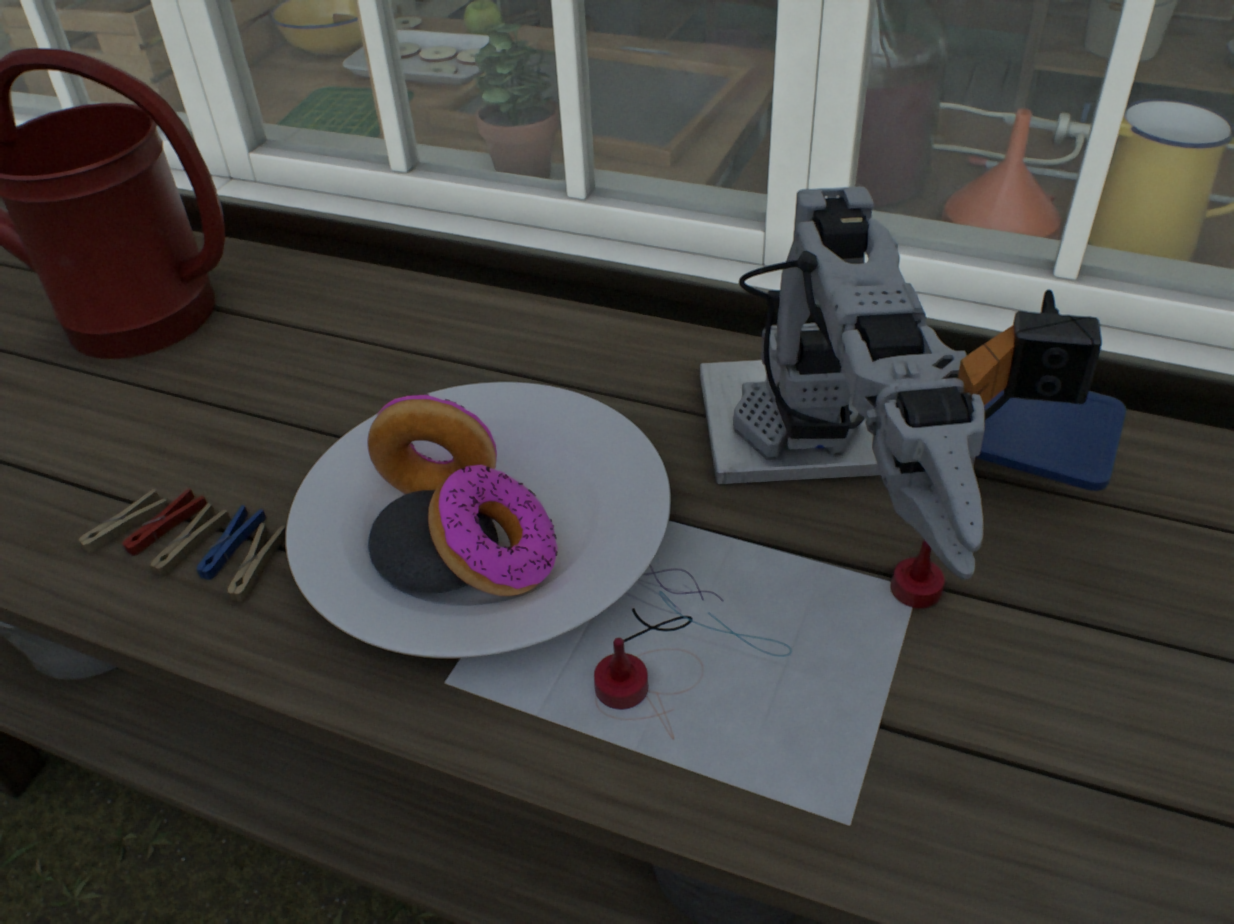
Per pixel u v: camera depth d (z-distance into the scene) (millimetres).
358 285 1134
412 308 1095
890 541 819
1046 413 823
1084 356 512
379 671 745
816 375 789
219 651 763
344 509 824
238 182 1271
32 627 809
